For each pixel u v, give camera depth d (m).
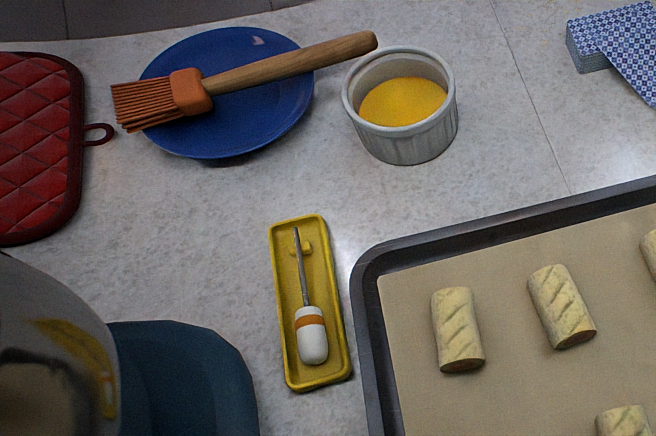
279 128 0.463
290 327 0.395
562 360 0.372
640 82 0.473
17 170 0.459
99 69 0.522
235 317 0.406
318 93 0.500
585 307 0.369
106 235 0.443
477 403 0.363
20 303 0.219
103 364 0.247
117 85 0.470
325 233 0.420
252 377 0.385
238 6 1.934
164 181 0.464
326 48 0.473
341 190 0.452
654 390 0.360
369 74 0.462
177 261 0.430
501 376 0.370
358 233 0.433
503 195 0.441
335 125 0.483
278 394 0.378
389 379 0.375
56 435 0.217
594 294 0.393
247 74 0.468
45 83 0.498
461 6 0.541
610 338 0.378
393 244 0.405
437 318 0.368
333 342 0.389
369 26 0.535
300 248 0.412
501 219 0.410
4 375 0.201
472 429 0.356
